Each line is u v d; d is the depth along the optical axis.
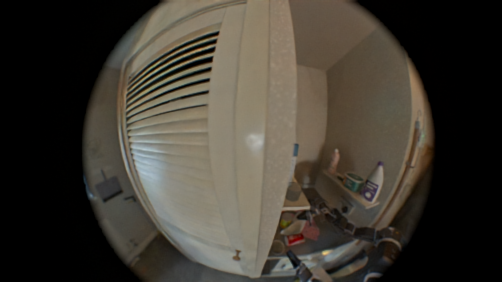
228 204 0.213
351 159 0.507
